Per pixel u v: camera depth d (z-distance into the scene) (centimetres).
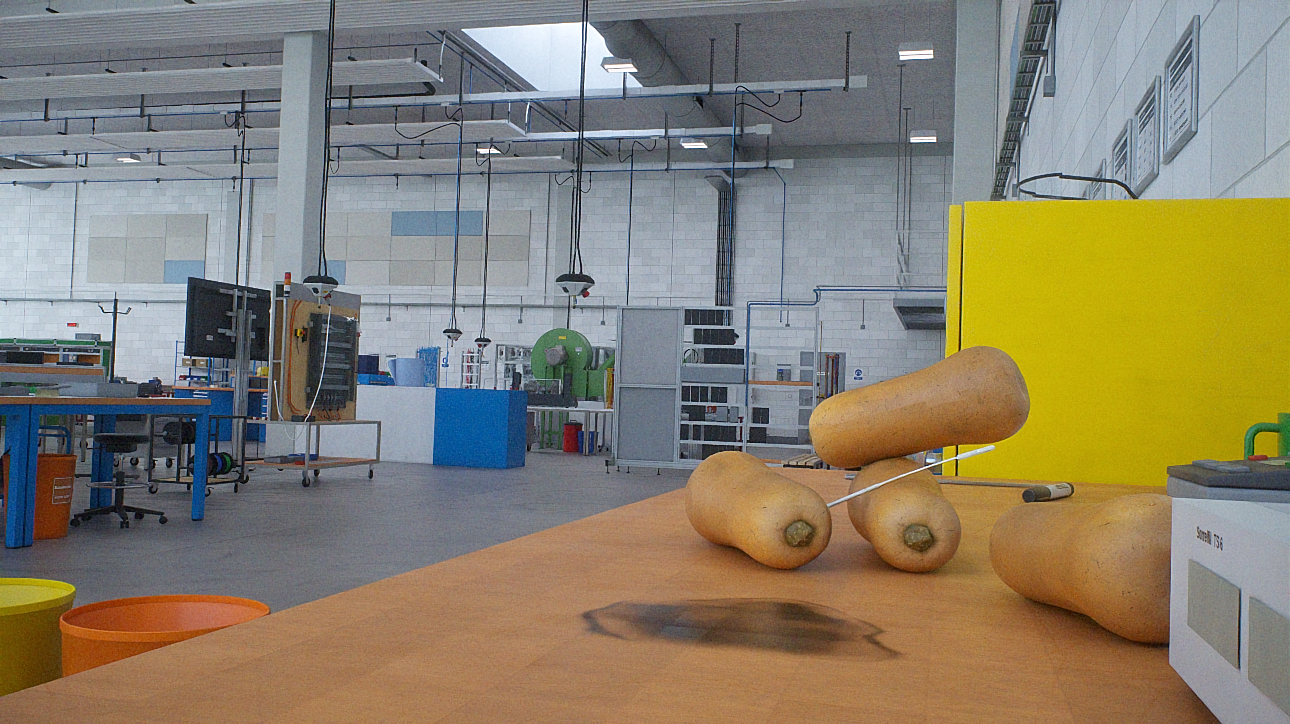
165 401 741.5
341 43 1869.9
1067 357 147.8
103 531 709.6
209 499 925.0
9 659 232.7
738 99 2133.6
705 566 59.6
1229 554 29.2
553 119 2338.3
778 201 2507.1
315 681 33.7
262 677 34.0
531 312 2649.4
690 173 2562.5
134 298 2939.5
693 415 1397.1
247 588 529.3
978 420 64.3
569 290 981.6
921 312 1995.1
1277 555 25.0
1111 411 146.2
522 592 49.9
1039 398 148.5
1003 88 1101.7
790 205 2499.8
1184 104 252.0
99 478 802.8
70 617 230.0
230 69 1718.7
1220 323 143.2
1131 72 331.7
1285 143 176.6
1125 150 336.1
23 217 3042.8
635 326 1422.6
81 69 2081.5
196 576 557.2
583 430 1979.7
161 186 2932.0
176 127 2531.0
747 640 41.3
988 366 64.3
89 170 2578.7
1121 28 353.9
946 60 1850.0
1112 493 124.0
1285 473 96.3
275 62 1993.4
